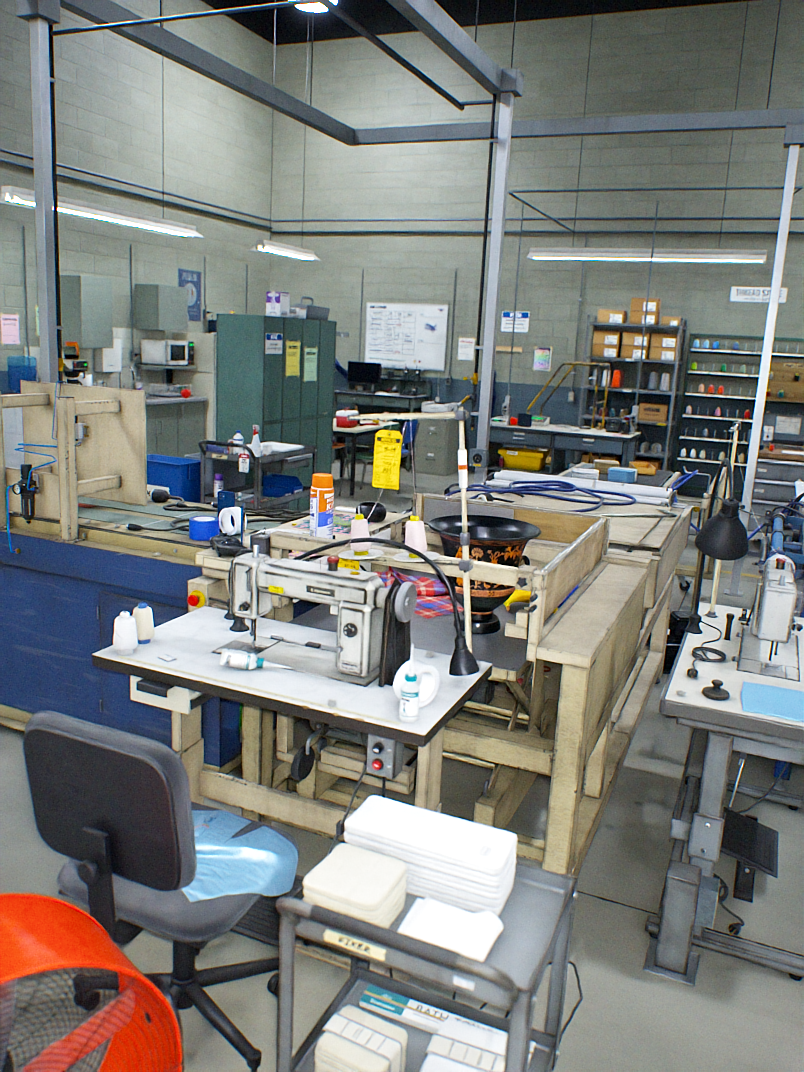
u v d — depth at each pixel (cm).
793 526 494.0
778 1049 216.8
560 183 1056.5
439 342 1154.4
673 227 1014.0
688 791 335.1
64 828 181.5
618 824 318.1
